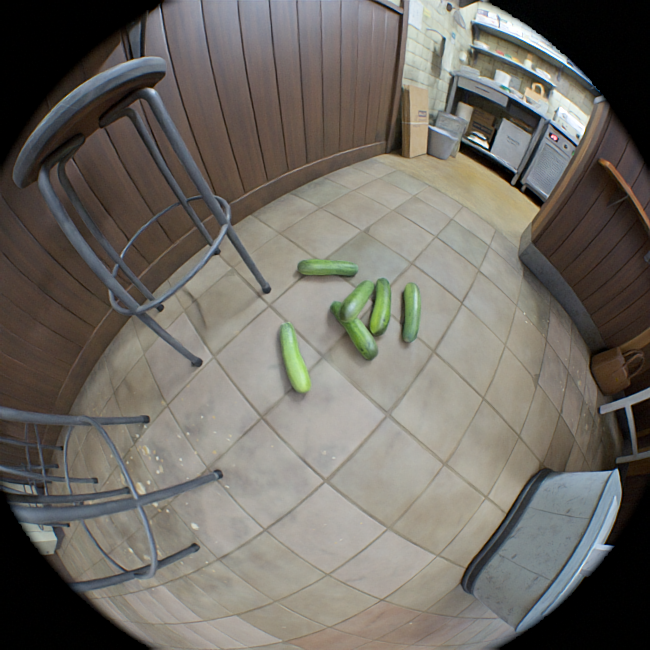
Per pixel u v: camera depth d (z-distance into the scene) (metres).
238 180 0.569
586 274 0.354
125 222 0.357
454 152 1.041
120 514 0.256
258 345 0.498
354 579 0.249
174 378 0.461
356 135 0.747
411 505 0.337
